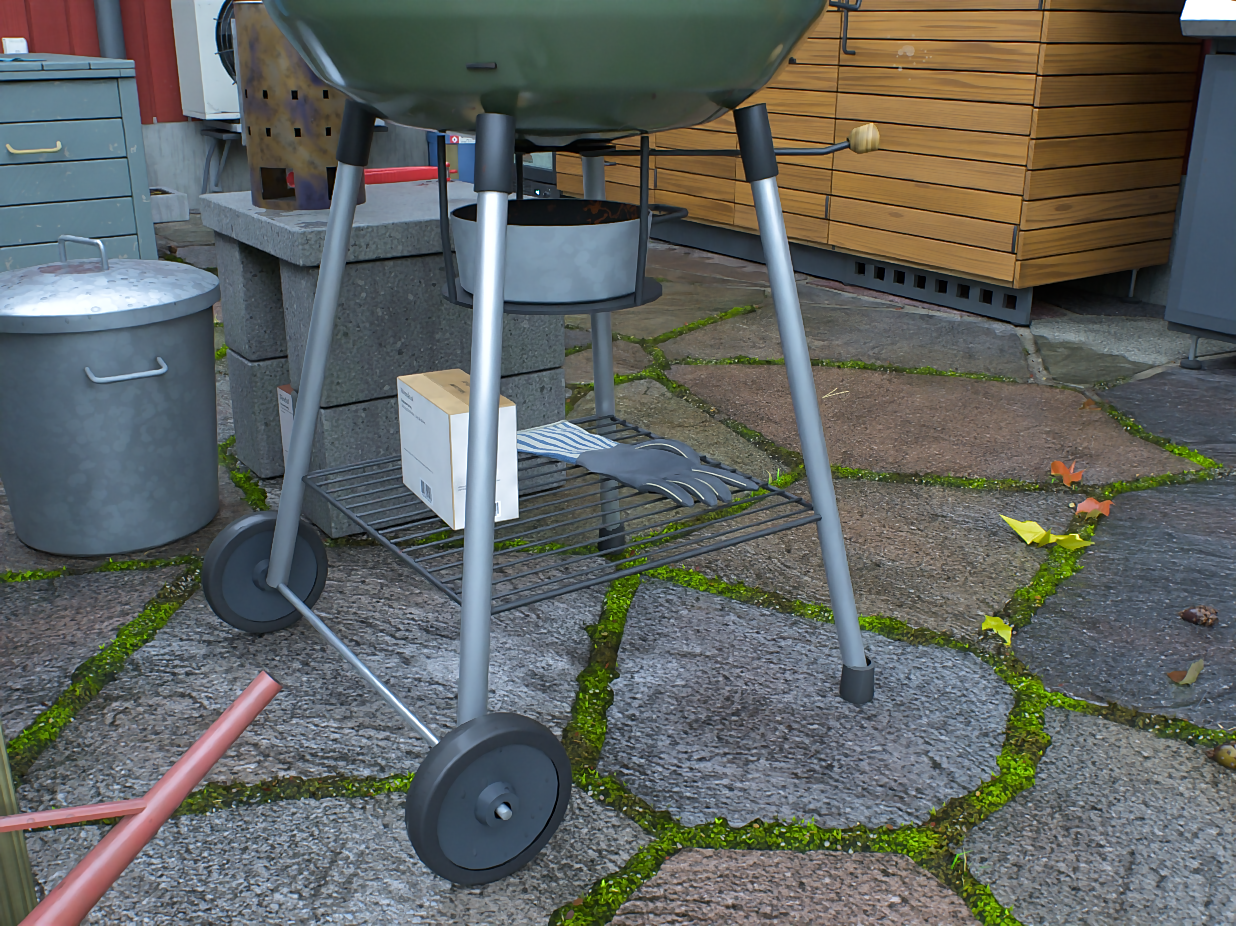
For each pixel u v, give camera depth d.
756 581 1.597
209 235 4.195
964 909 0.999
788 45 1.048
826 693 1.326
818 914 0.994
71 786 1.158
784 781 1.171
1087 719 1.276
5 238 3.079
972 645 1.429
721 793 1.153
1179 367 2.611
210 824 1.103
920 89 2.963
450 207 1.740
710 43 0.965
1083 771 1.186
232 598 1.409
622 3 0.905
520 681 1.347
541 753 1.016
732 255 3.791
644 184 1.116
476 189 0.988
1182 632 1.461
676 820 1.110
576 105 0.985
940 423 2.229
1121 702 1.308
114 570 1.611
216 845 1.075
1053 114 2.740
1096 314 3.087
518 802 1.007
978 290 3.034
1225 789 1.159
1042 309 3.129
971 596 1.555
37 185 3.086
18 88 2.999
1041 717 1.272
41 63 3.011
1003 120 2.783
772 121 3.414
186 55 4.414
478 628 1.020
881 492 1.902
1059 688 1.336
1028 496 1.886
